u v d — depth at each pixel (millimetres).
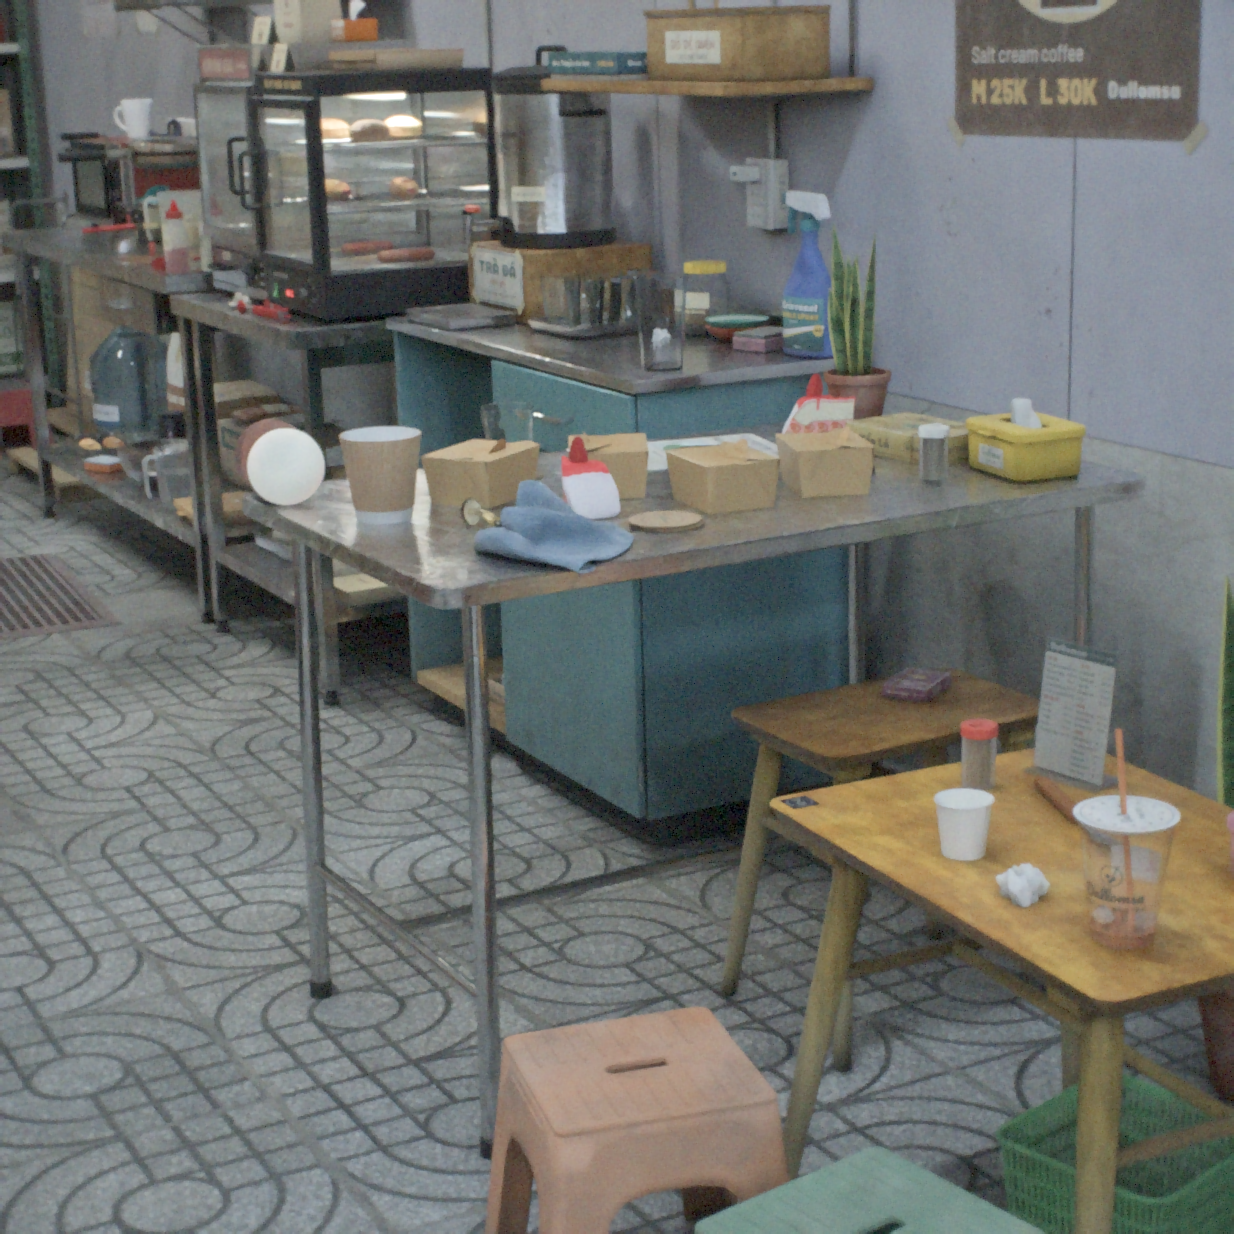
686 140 4218
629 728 3741
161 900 3645
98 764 4329
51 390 7802
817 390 3329
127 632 5272
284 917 3561
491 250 4336
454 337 4145
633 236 4449
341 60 4558
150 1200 2712
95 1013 3232
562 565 2605
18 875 3770
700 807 3814
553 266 4227
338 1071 3032
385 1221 2650
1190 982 2045
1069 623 3432
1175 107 3067
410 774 4221
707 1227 2077
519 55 4768
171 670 4950
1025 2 3310
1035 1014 3145
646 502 2964
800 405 3317
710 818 3843
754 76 3585
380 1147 2824
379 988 3290
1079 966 2082
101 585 5725
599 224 4295
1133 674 3319
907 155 3620
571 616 3872
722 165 4118
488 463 2926
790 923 3482
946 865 2336
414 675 4590
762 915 3516
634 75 3868
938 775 2611
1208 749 3199
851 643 3603
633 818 3905
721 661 3772
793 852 3776
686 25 3696
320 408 4511
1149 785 2558
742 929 3193
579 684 3883
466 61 4999
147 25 6939
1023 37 3325
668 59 3759
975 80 3438
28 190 8491
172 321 5251
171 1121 2907
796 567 3805
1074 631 3424
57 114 7986
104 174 6146
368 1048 3098
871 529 2825
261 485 2948
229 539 5317
